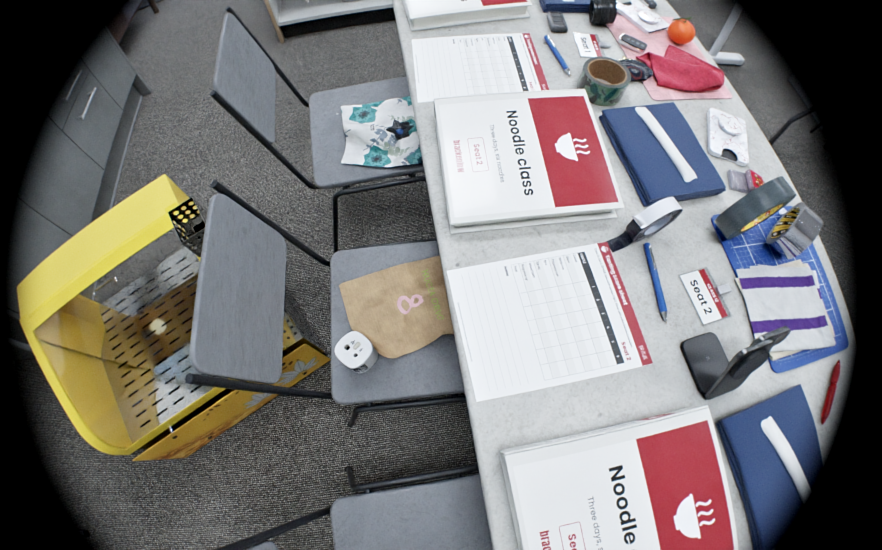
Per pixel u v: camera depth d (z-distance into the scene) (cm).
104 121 147.7
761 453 47.0
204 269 56.9
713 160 67.8
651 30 80.5
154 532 111.1
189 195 158.4
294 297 139.7
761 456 46.8
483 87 75.3
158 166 165.6
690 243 61.6
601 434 50.7
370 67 182.6
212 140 169.4
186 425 96.7
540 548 43.1
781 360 53.5
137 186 162.0
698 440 46.2
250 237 69.1
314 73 182.8
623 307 57.9
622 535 43.1
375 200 153.8
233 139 168.9
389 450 120.0
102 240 85.0
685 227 62.7
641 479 45.0
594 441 46.7
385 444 120.7
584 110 66.5
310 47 190.8
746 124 71.4
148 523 112.1
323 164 105.5
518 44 80.1
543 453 46.4
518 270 60.6
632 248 61.5
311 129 110.5
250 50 89.0
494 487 49.6
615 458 45.9
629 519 43.7
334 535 72.8
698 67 71.3
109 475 117.6
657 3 87.1
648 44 79.9
